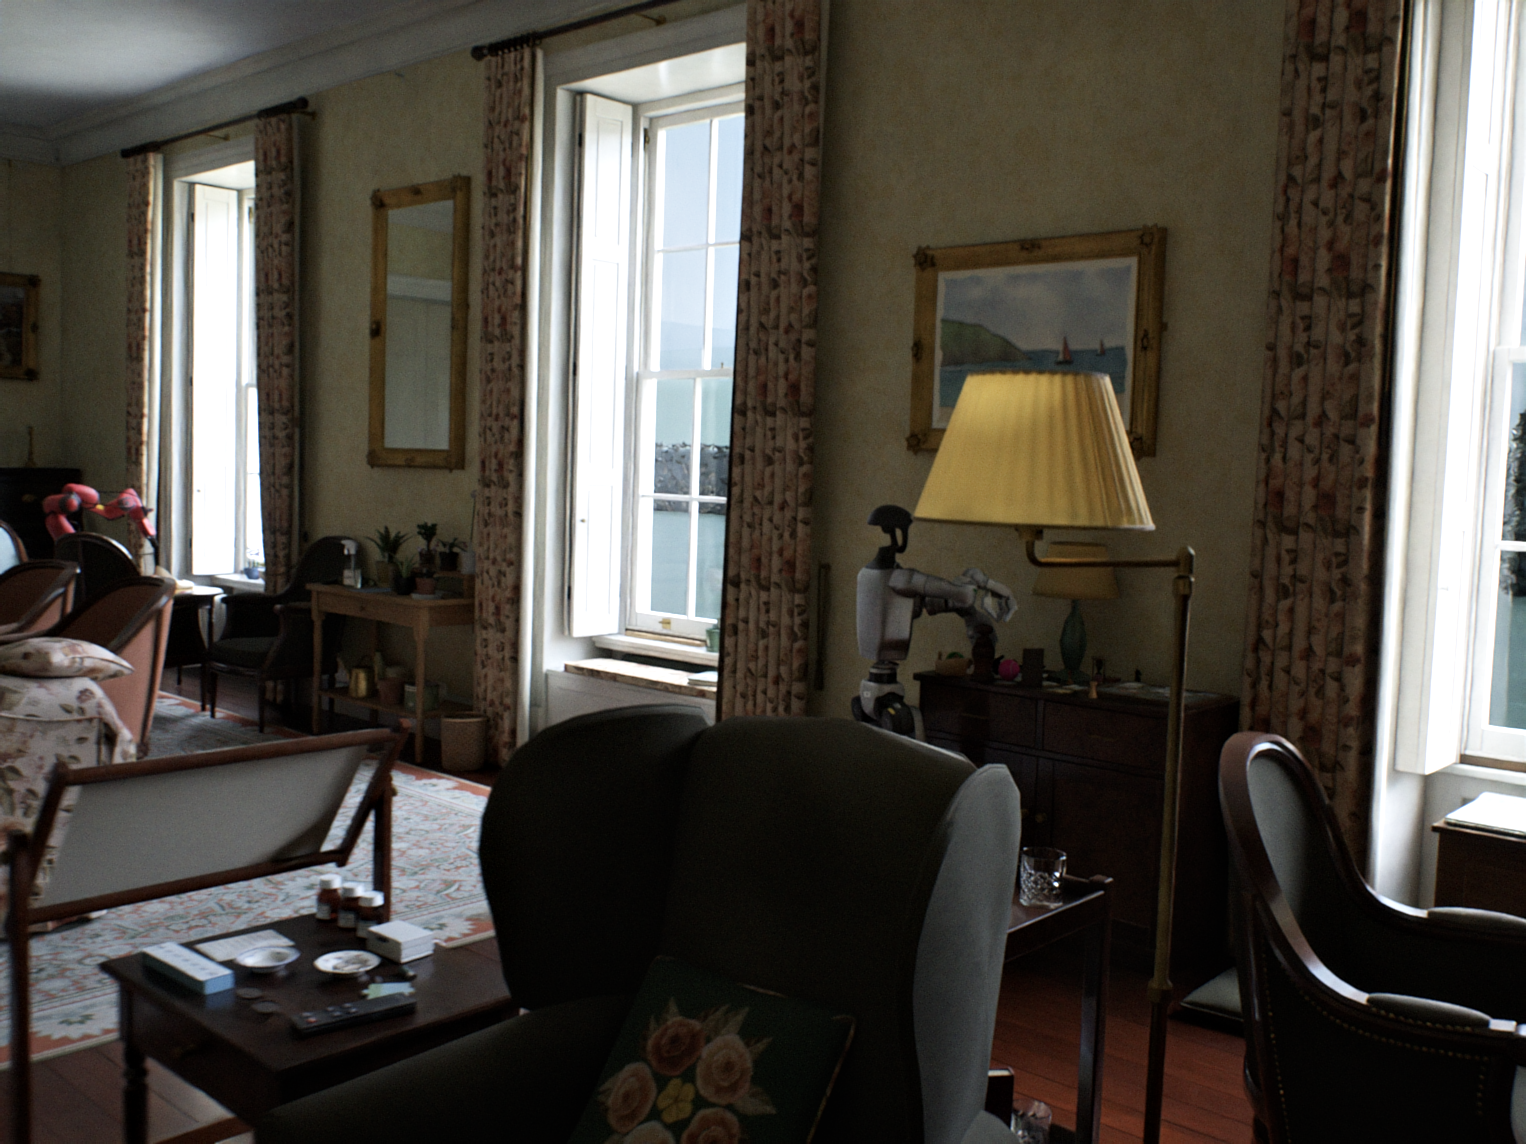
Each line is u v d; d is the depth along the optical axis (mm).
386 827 2796
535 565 6559
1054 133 4690
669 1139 1818
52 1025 3449
